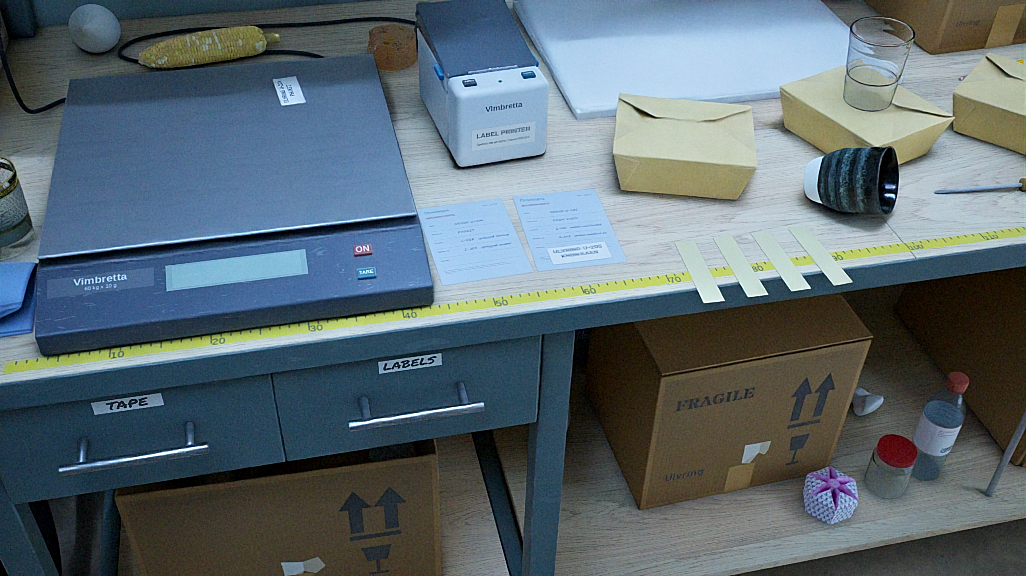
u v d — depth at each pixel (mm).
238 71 1369
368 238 1129
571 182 1316
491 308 1127
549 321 1140
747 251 1217
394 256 1120
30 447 1102
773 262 1201
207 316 1062
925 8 1602
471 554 1705
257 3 1669
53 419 1085
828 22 1657
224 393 1117
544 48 1564
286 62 1391
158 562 1504
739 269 1189
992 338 1927
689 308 1178
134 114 1280
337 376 1139
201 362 1062
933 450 1797
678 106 1345
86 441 1109
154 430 1128
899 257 1216
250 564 1549
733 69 1529
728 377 1617
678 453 1707
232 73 1364
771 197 1302
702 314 1676
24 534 1209
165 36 1588
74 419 1091
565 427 1311
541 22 1630
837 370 1680
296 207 1141
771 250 1218
